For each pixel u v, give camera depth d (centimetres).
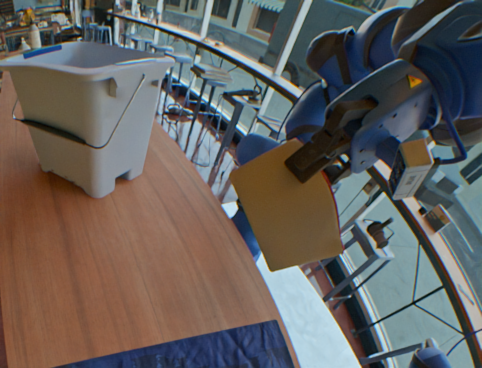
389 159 11.1
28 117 45.4
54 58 36.9
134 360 48.5
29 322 50.8
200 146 225.1
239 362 48.2
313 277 178.4
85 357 48.8
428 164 7.3
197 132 235.2
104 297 52.0
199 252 55.2
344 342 67.1
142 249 55.3
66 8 478.7
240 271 54.0
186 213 58.6
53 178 62.6
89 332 50.1
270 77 114.0
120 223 57.4
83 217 58.0
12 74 33.9
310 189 17.3
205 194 61.0
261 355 48.6
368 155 12.7
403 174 9.9
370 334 151.0
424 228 68.3
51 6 465.1
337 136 11.9
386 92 6.9
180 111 240.3
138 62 27.9
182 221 57.8
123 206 59.1
